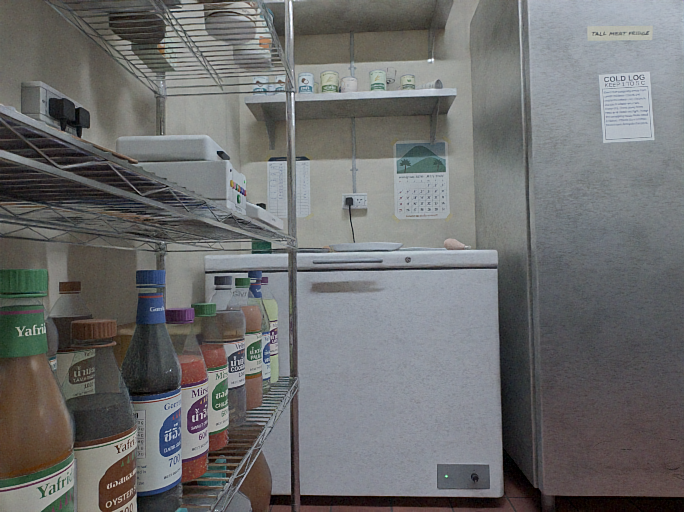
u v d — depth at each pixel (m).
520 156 1.456
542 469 1.338
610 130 1.356
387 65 2.168
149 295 0.534
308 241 2.160
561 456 1.331
